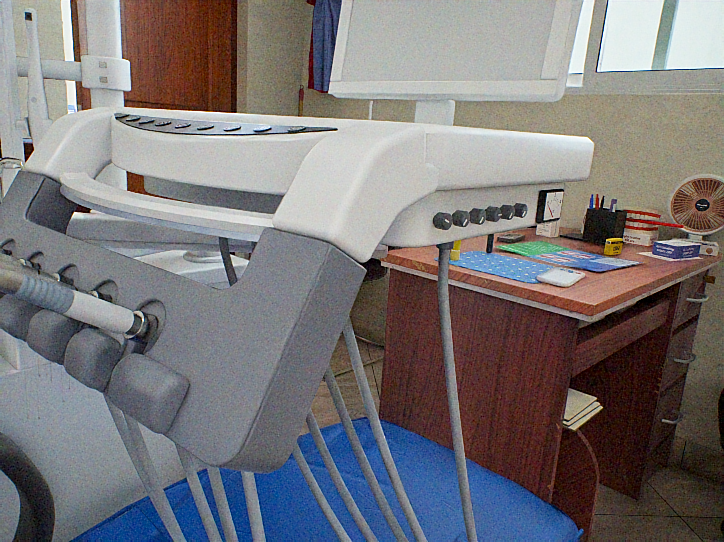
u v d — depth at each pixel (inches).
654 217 72.69
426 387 58.30
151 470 23.44
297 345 14.06
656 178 76.22
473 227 21.32
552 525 33.56
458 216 19.68
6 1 33.58
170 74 100.37
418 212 18.71
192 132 19.85
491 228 22.42
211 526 21.87
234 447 13.37
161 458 40.00
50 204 24.88
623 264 59.64
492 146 19.40
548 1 27.40
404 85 32.30
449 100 31.61
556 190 25.85
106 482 37.40
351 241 14.82
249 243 29.12
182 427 14.51
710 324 74.11
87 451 36.01
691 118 72.67
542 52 27.53
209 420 14.11
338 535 25.74
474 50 29.80
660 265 61.37
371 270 101.17
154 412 14.36
